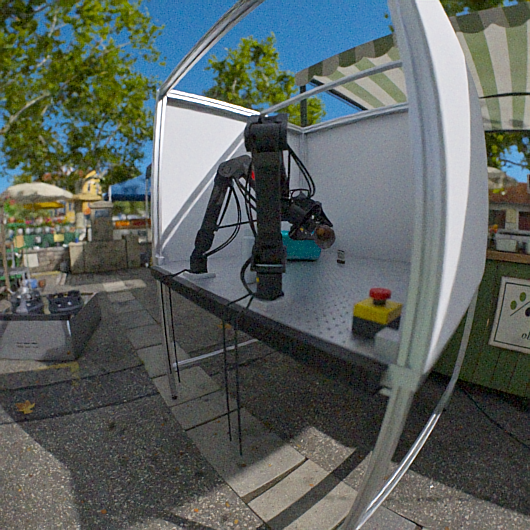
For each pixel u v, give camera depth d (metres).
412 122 0.275
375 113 1.249
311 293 0.704
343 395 1.317
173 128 1.158
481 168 0.617
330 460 0.863
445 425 0.936
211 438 1.005
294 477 0.789
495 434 0.758
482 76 1.332
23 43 2.381
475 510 0.437
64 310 1.721
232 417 1.161
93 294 2.198
